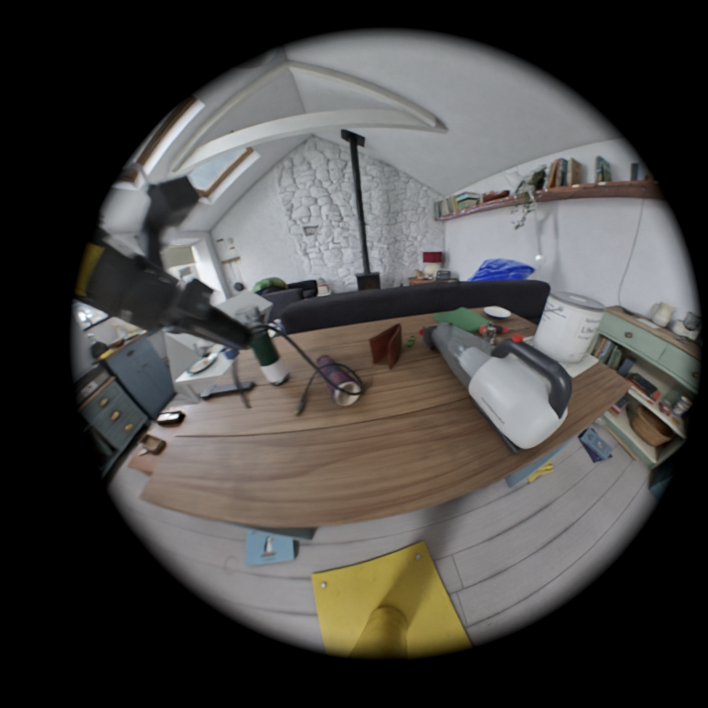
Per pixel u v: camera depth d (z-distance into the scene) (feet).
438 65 1.688
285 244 9.007
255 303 5.555
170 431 1.741
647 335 1.608
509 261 3.931
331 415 1.005
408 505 0.572
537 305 3.100
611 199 1.935
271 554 1.440
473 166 5.199
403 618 0.856
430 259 9.658
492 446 0.740
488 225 6.374
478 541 1.589
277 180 6.950
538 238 3.660
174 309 0.259
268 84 2.130
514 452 0.666
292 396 1.158
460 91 2.259
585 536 1.110
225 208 6.823
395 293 2.550
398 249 10.140
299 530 1.584
